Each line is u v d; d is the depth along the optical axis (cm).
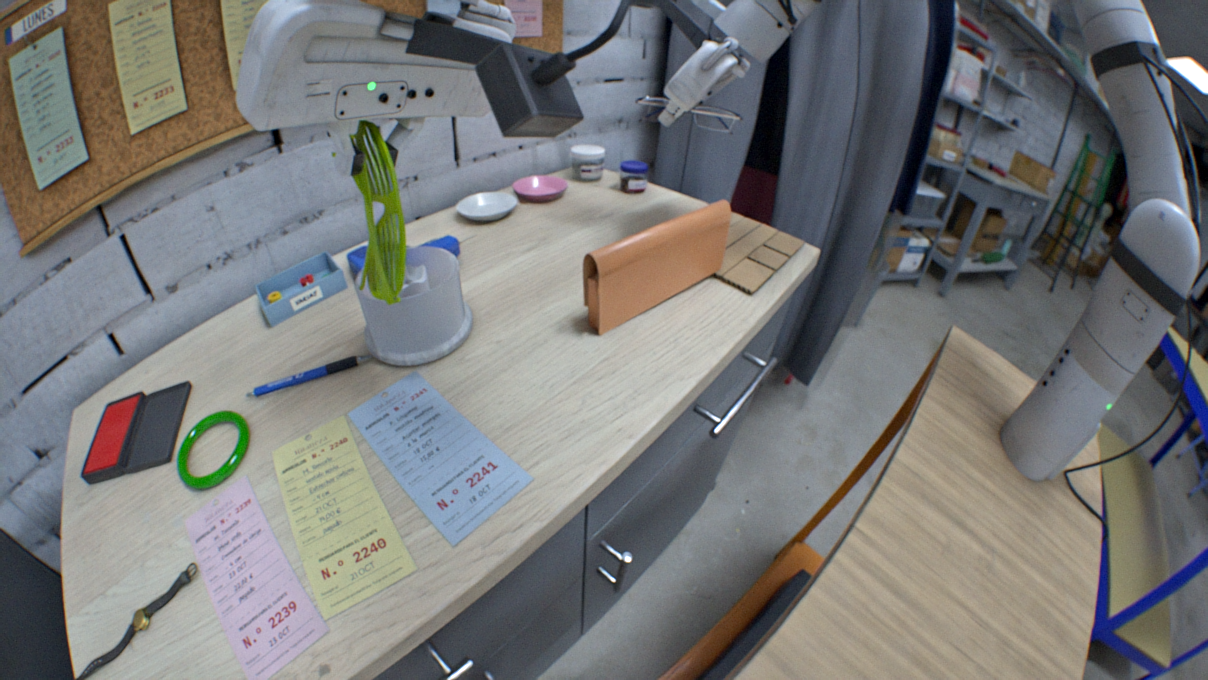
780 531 111.1
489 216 58.5
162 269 34.5
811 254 57.1
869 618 22.4
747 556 105.6
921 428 35.9
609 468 30.2
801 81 60.1
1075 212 253.2
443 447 30.5
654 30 78.8
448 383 35.7
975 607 20.8
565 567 42.0
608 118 83.4
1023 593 20.2
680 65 72.9
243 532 22.5
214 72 28.7
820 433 139.3
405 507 26.4
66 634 12.9
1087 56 125.4
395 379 35.7
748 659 22.0
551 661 72.9
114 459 22.5
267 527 23.3
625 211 64.6
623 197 69.2
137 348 34.5
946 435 35.0
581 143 81.5
